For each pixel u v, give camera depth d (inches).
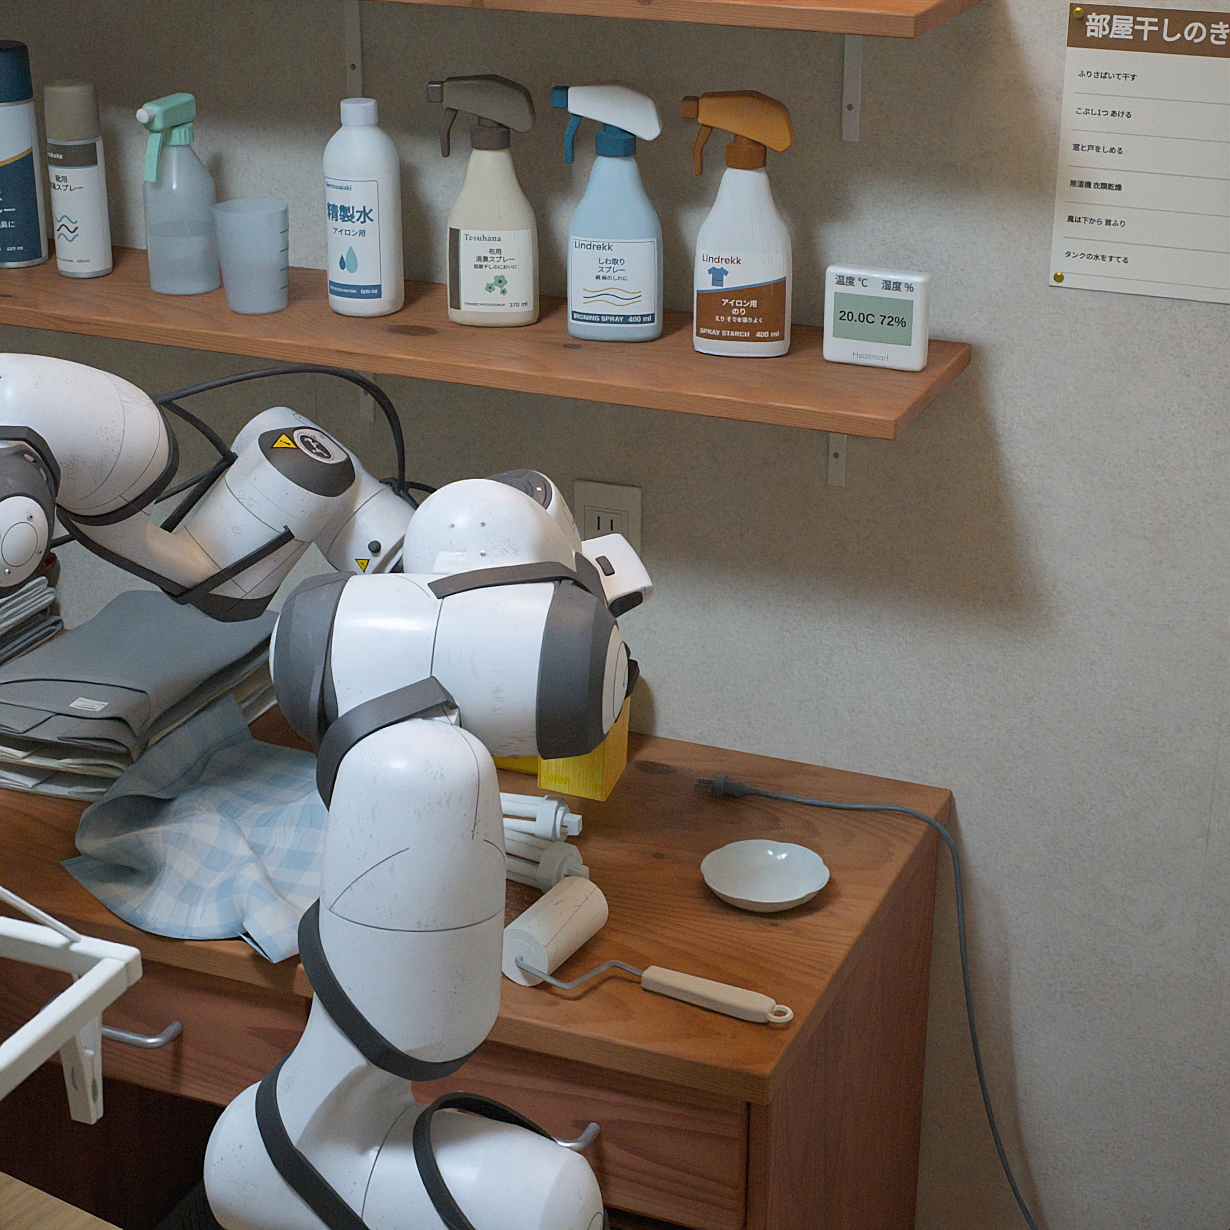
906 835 87.55
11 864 85.26
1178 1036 91.20
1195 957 89.73
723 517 90.71
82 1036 44.59
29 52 95.12
